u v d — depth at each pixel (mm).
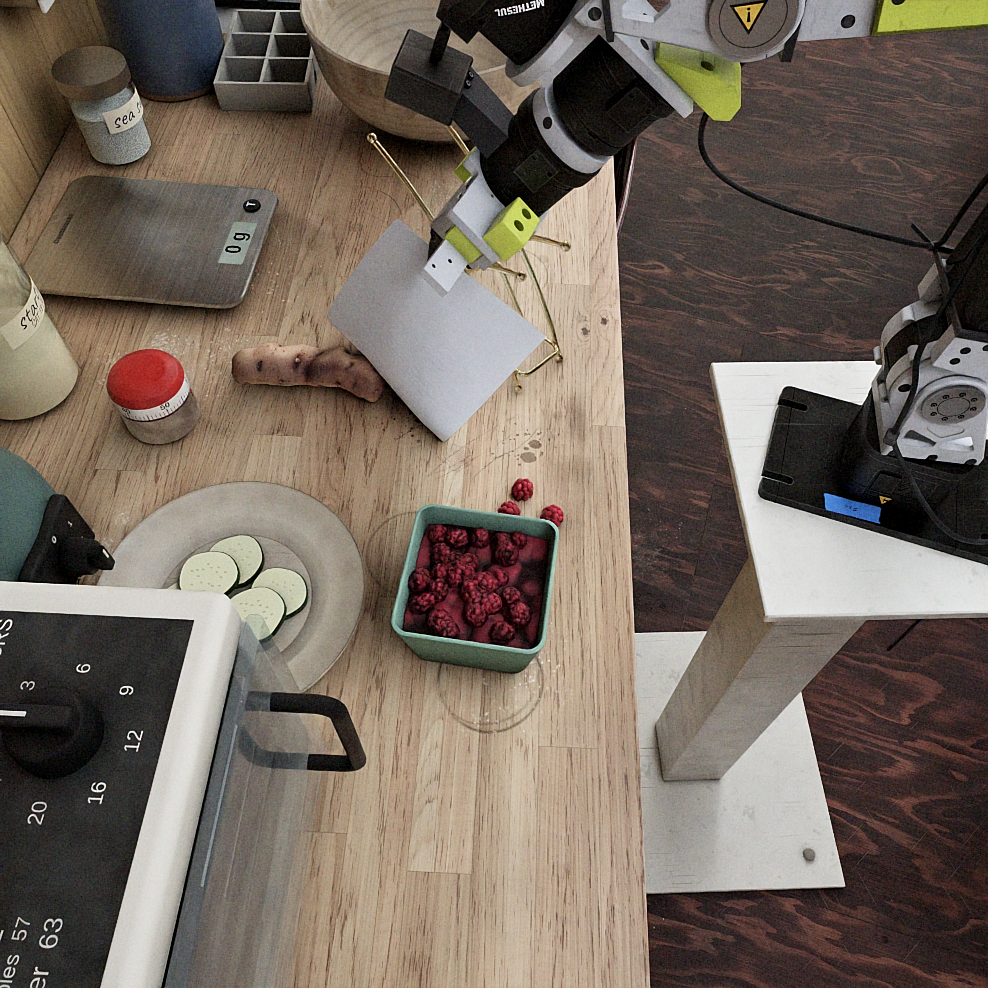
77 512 631
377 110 860
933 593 701
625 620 654
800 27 421
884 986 1315
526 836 569
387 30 1000
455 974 525
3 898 321
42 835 333
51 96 935
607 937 538
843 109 2537
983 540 697
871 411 706
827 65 2660
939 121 2515
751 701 1123
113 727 356
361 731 604
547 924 541
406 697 618
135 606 386
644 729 1509
